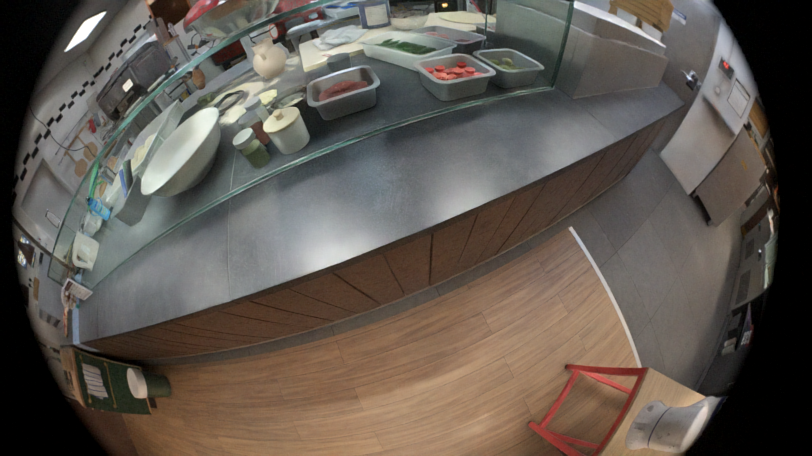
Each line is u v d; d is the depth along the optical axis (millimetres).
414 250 582
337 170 440
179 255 386
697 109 664
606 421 526
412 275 783
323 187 423
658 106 492
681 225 998
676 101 532
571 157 393
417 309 1130
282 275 340
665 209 1117
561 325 950
